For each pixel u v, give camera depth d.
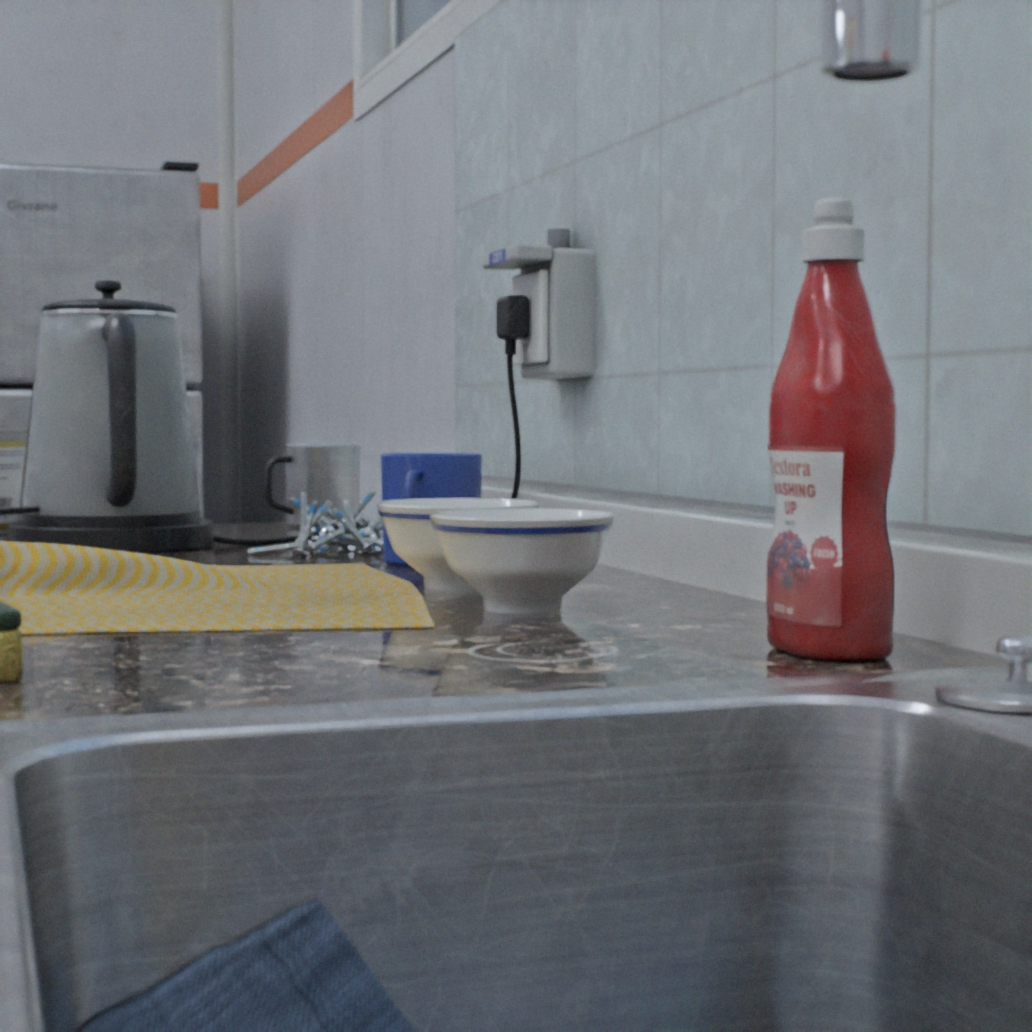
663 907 0.666
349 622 0.939
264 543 1.525
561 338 1.481
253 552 1.412
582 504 1.369
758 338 1.180
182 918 0.606
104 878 0.594
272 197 3.079
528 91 1.651
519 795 0.648
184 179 2.786
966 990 0.625
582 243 1.514
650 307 1.366
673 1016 0.667
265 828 0.616
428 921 0.635
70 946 0.580
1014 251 0.890
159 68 3.441
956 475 0.946
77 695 0.700
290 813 0.619
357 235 2.415
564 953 0.653
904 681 0.722
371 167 2.323
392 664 0.788
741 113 1.199
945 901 0.641
